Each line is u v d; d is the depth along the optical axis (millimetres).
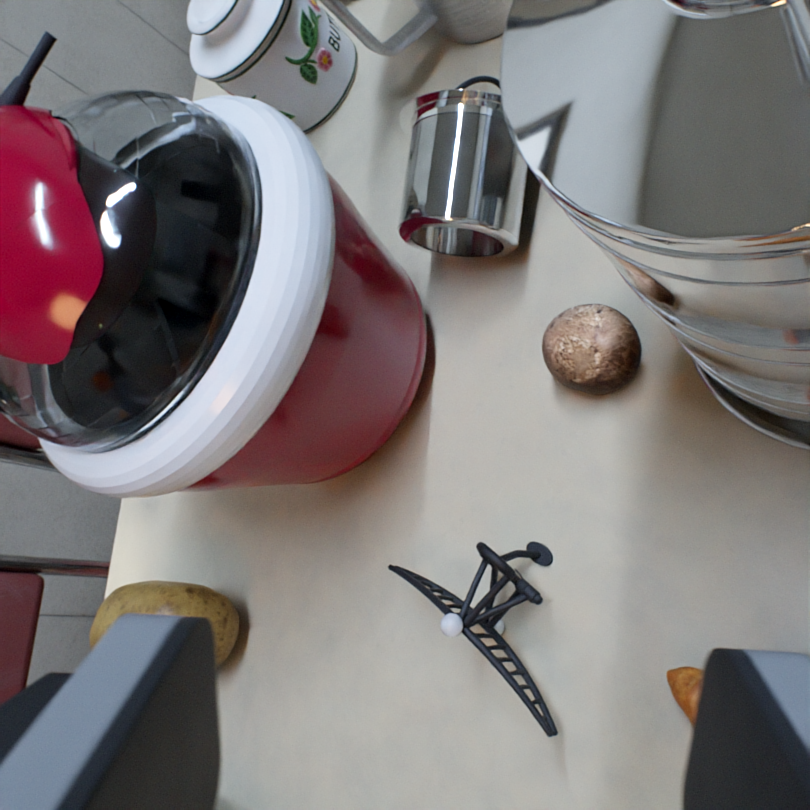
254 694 457
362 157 533
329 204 325
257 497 502
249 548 494
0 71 1536
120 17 1800
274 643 458
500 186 385
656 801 311
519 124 187
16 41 1572
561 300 403
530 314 412
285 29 505
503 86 194
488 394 415
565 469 375
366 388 374
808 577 300
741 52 147
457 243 415
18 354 289
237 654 474
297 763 424
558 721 343
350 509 451
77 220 277
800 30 131
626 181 162
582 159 171
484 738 362
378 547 431
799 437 315
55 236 274
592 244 401
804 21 130
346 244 341
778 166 142
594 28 173
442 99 388
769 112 144
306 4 518
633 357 349
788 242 145
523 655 362
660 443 350
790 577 304
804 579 300
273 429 334
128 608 441
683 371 353
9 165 281
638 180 160
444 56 510
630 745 322
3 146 287
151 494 337
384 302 375
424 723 383
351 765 403
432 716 382
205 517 529
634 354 349
